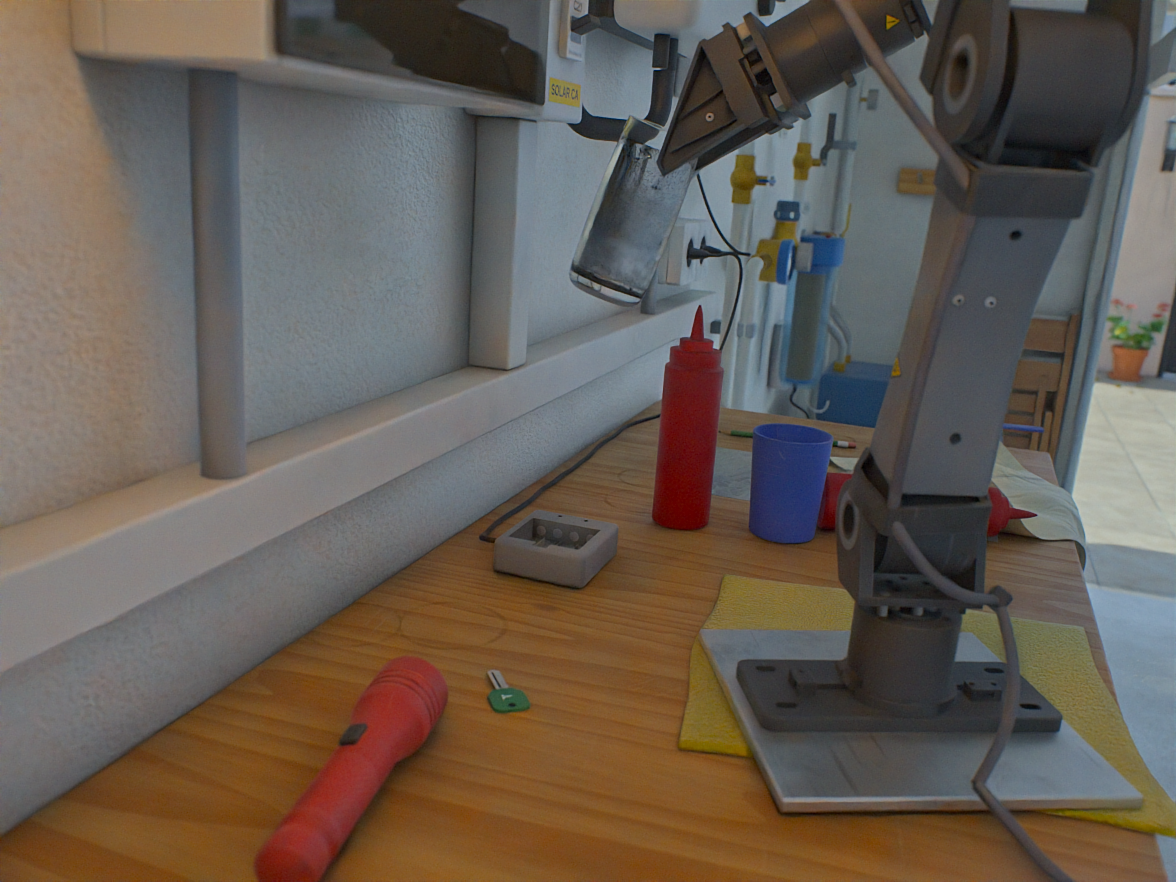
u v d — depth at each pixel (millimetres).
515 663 702
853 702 636
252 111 597
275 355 652
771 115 761
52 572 451
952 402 585
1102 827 564
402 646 715
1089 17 492
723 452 1265
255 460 602
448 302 862
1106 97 488
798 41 737
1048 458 1345
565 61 839
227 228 531
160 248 545
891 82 509
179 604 601
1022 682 677
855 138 2800
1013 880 515
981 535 625
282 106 622
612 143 1184
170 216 548
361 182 713
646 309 1303
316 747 588
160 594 519
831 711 623
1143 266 7303
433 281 832
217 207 525
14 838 497
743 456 1253
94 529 481
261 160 611
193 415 588
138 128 518
